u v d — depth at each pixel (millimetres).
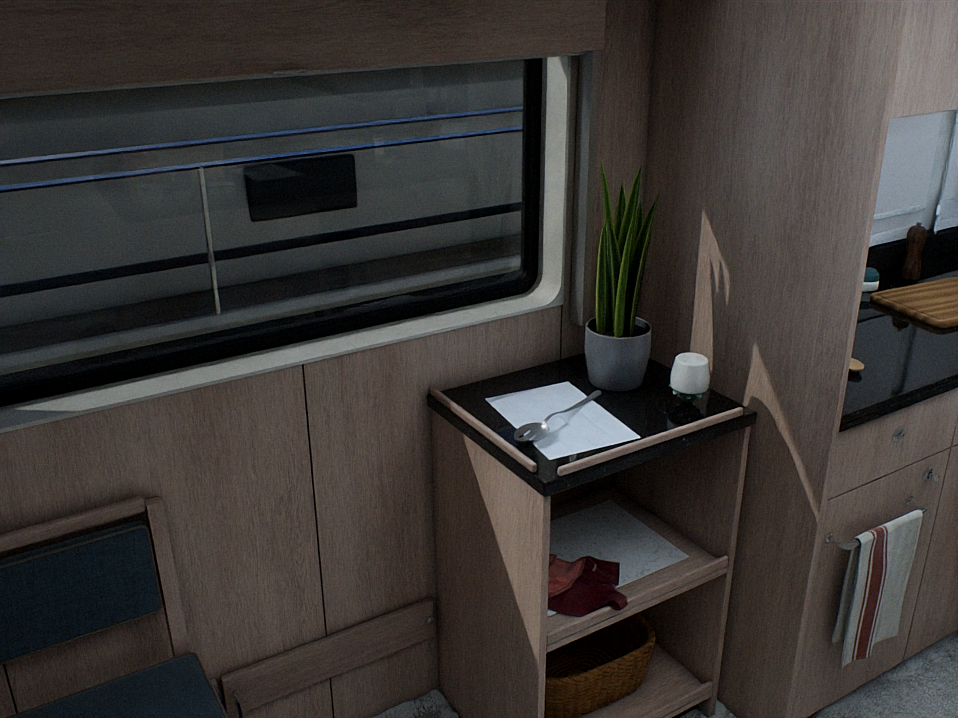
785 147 1832
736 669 2293
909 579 2303
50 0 1392
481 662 2156
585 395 2068
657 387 2104
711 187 2026
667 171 2134
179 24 1498
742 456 2036
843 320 1800
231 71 1566
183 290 3892
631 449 1824
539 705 1959
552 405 2024
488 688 2153
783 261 1897
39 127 3485
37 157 3414
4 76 1394
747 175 1931
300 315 3753
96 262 3691
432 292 4047
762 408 2034
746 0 1837
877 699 2382
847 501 2027
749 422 1984
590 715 2225
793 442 1977
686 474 2209
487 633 2095
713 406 2015
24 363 3221
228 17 1534
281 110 3944
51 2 1393
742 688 2289
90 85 1460
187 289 3899
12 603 1689
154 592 1826
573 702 2175
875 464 2036
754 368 2030
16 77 1402
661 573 2127
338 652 2175
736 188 1965
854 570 2061
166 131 3723
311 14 1604
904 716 2327
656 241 2217
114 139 3630
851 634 2120
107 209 3671
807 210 1819
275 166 3941
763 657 2199
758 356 2012
